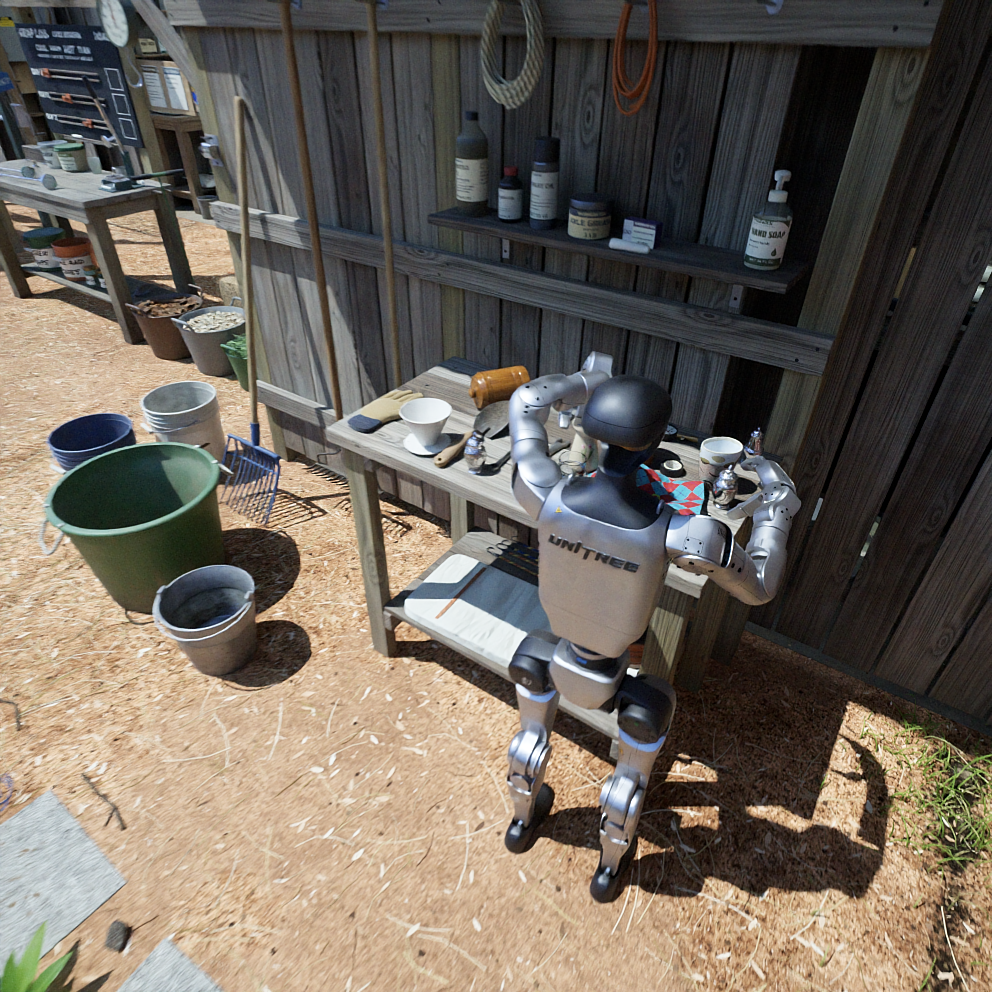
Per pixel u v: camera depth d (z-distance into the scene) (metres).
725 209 1.510
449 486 1.542
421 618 1.988
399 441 1.669
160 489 2.566
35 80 4.437
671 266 1.465
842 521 1.893
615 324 1.766
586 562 1.032
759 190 1.452
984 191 1.369
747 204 1.479
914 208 1.449
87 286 4.505
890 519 1.811
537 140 1.558
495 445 1.656
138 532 2.083
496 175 1.796
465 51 1.678
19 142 5.519
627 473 0.972
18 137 5.501
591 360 1.265
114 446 2.606
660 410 0.909
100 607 2.379
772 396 1.832
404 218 2.046
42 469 3.082
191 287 4.406
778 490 1.205
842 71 1.406
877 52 1.229
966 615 1.820
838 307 1.474
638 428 0.885
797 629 2.160
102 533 2.060
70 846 1.701
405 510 2.845
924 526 1.768
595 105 1.562
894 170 1.336
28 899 1.599
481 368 2.008
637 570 0.995
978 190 1.374
